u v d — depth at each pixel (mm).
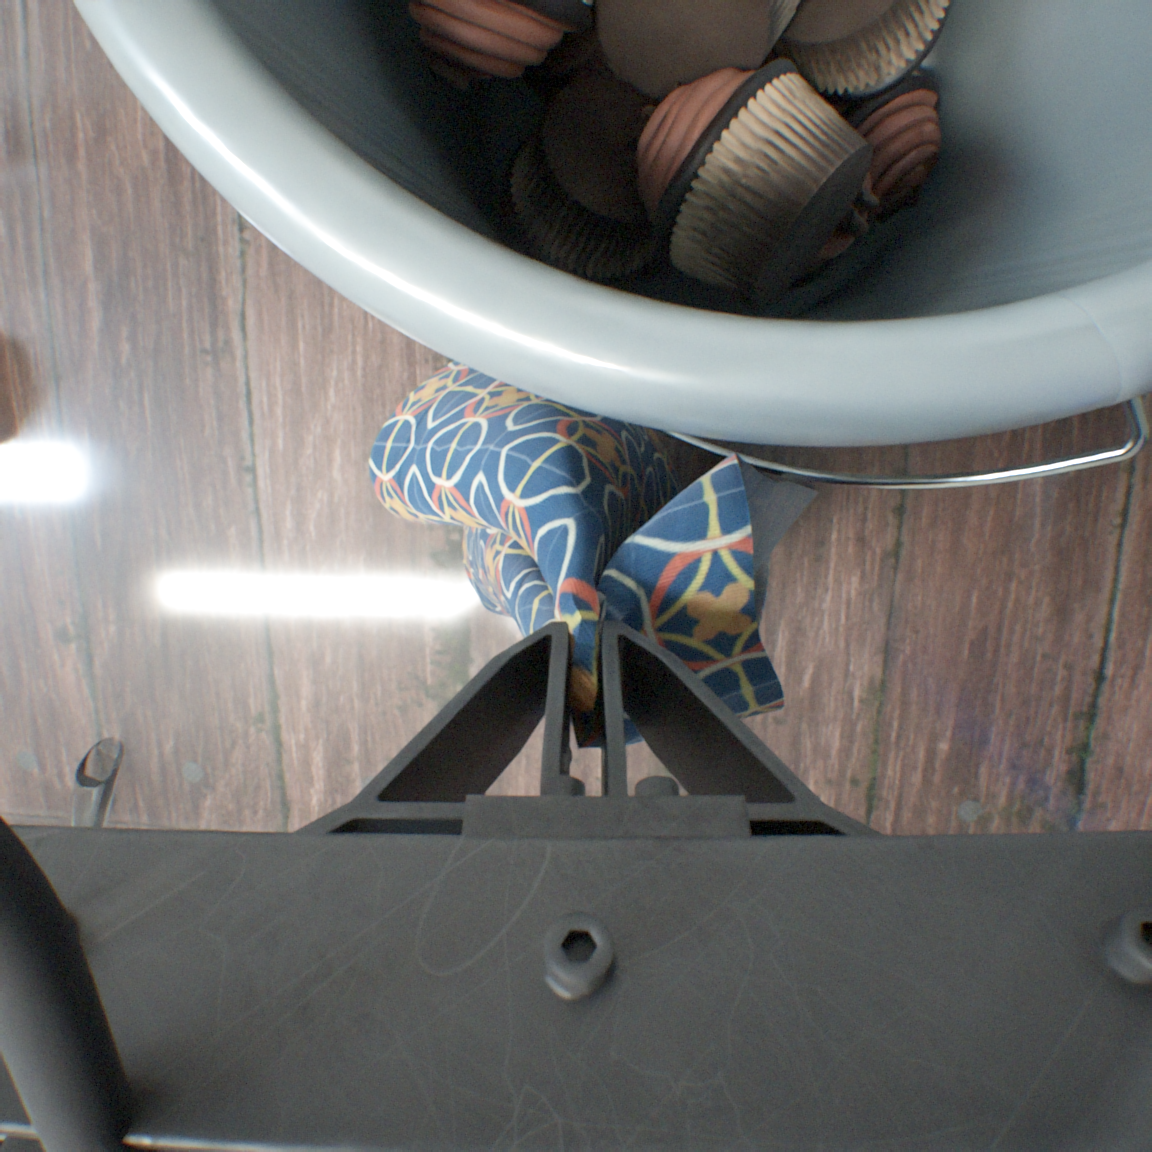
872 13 228
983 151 280
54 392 405
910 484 162
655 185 222
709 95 209
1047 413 117
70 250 388
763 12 207
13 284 394
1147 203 151
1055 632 387
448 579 409
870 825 419
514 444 170
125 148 374
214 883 54
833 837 55
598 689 119
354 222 116
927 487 160
